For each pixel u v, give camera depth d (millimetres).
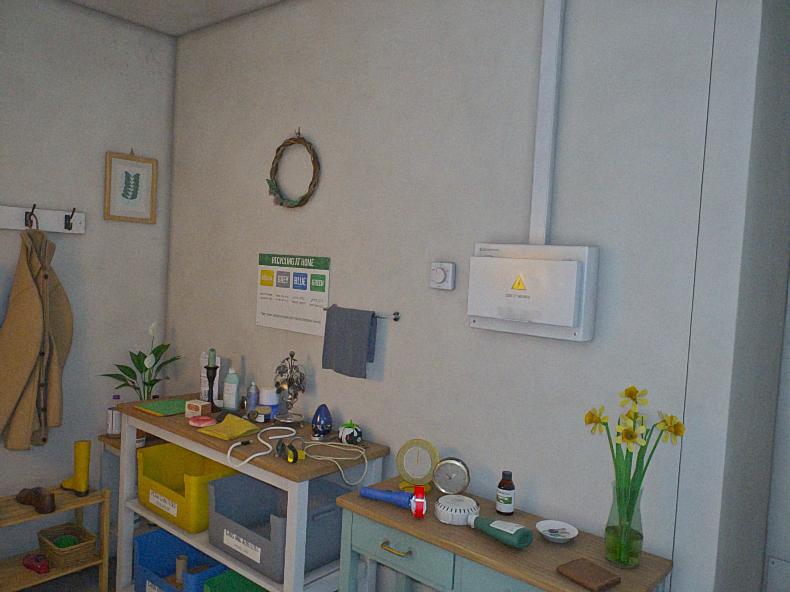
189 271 2980
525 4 1850
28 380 2514
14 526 2659
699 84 1548
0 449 2596
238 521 2344
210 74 2865
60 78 2665
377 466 2164
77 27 2702
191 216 2967
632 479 1507
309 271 2442
